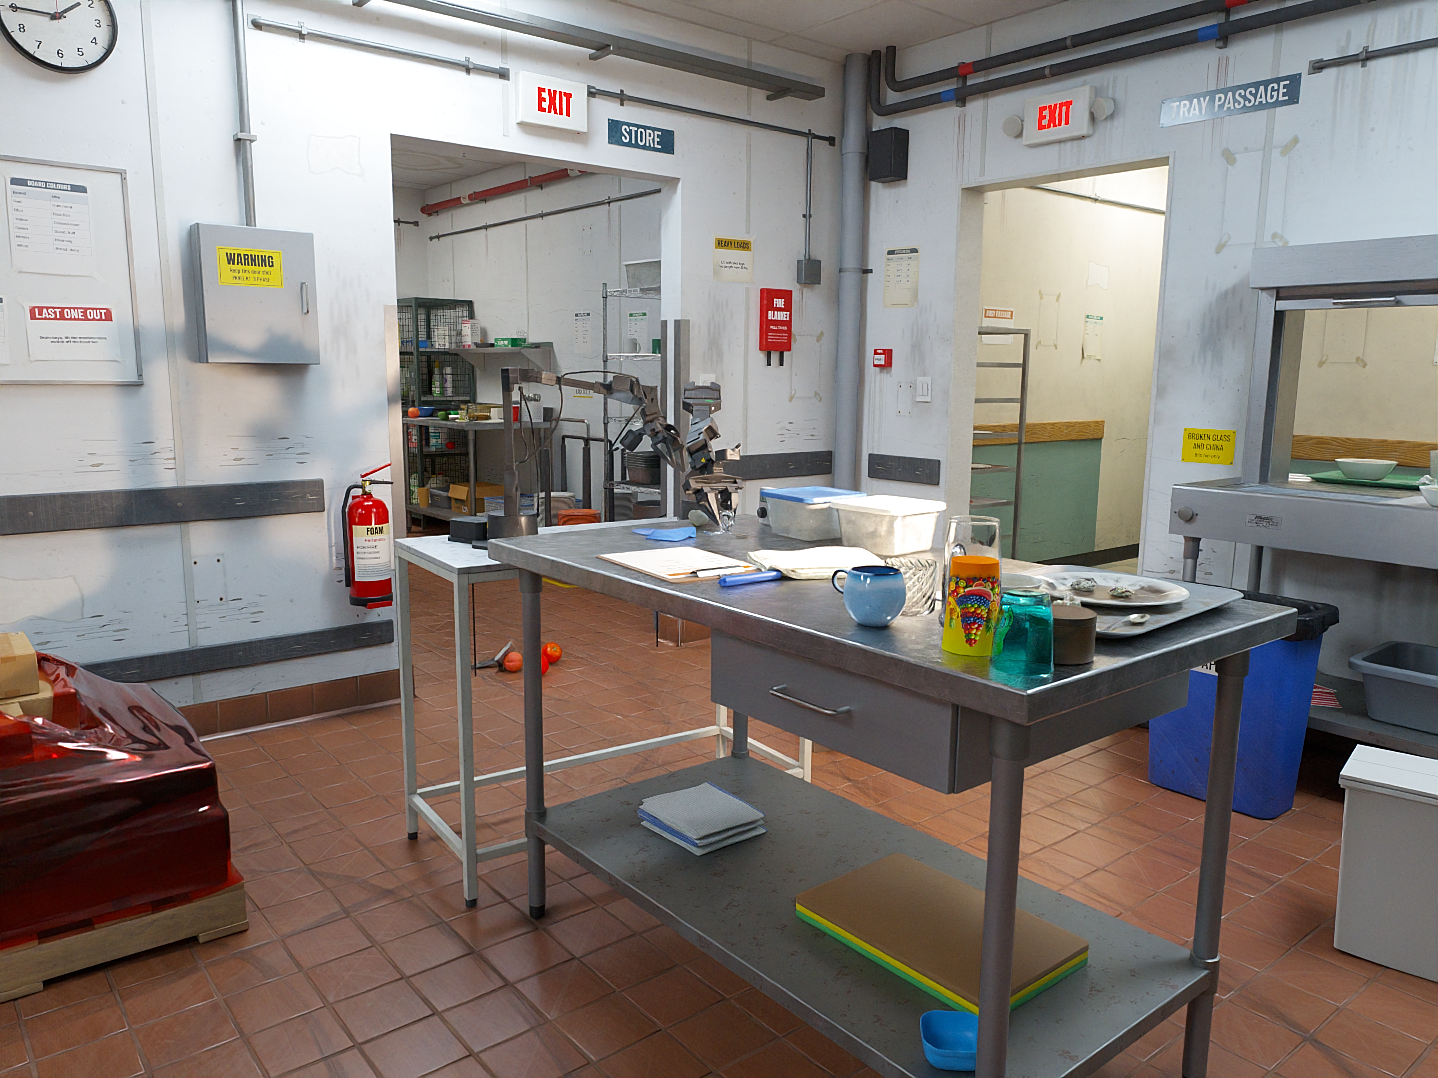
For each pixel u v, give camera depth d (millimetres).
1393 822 2262
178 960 2285
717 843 2277
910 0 4195
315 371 3705
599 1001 2157
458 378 8698
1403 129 3331
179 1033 2036
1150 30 3928
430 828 2952
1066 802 3183
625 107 4352
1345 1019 2123
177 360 3423
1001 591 1649
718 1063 1968
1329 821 3069
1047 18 4249
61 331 3199
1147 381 7246
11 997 2129
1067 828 3000
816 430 5299
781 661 1680
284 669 3777
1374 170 3404
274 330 3499
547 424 7474
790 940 1915
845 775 3374
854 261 5048
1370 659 3199
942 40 4654
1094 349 6778
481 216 8117
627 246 6658
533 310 7644
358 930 2414
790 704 1673
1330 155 3499
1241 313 3772
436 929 2422
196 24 3329
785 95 4731
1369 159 3412
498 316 8062
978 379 6068
